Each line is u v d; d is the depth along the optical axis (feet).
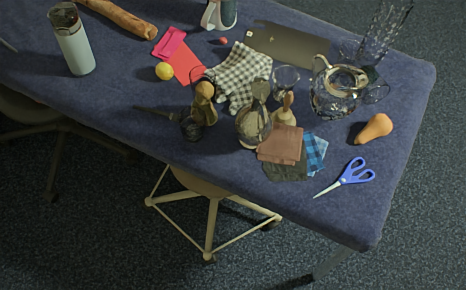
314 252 6.199
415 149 6.933
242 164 4.390
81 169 6.593
